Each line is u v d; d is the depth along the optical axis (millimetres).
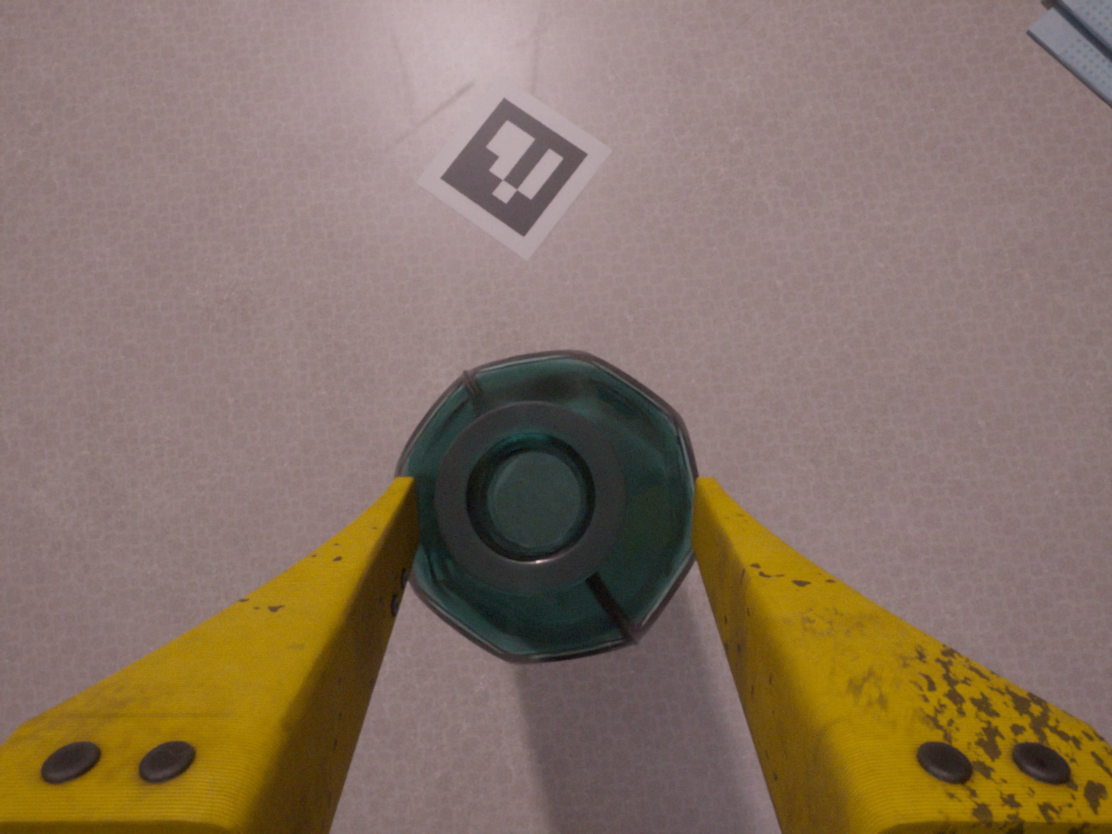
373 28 296
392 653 259
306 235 284
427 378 273
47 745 69
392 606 117
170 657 82
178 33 301
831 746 71
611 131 283
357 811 252
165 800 63
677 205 277
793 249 272
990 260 267
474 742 253
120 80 299
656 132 282
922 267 268
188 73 298
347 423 272
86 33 303
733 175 278
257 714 73
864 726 72
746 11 287
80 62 301
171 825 62
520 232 279
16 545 273
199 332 281
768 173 277
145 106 297
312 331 279
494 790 251
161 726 71
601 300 274
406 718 256
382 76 292
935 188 272
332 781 87
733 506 124
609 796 248
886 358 264
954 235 269
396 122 289
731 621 109
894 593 252
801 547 256
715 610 120
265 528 268
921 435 259
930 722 72
